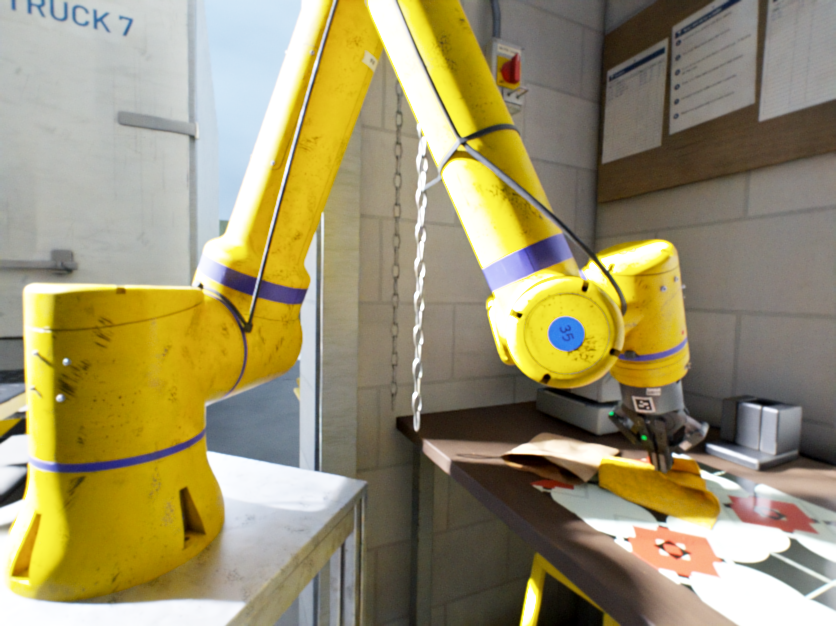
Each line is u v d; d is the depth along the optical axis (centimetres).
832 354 74.1
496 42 94.5
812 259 76.6
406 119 96.0
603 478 61.0
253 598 37.5
